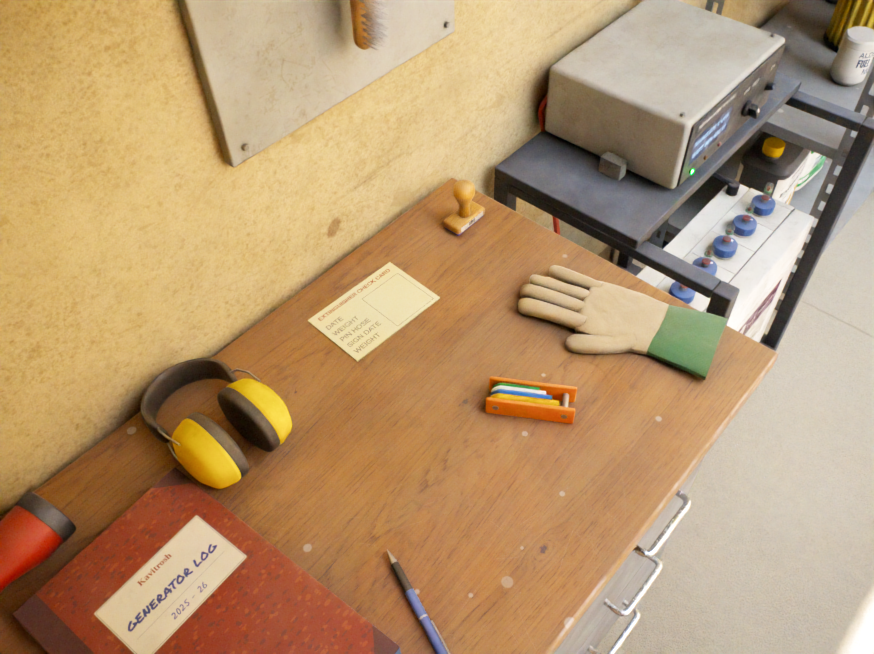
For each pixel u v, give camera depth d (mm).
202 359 965
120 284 864
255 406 867
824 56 1908
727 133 1301
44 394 860
